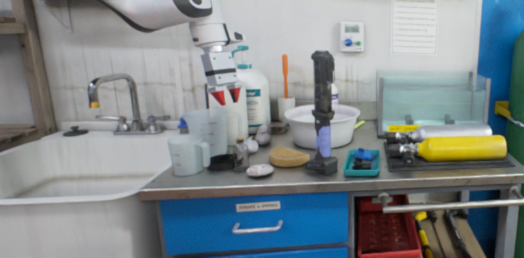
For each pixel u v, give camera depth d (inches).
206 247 36.51
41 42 50.10
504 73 64.32
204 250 36.54
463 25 60.87
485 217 70.13
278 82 57.23
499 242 45.74
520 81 56.75
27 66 48.98
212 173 37.30
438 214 60.43
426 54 60.66
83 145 49.48
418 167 40.68
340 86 59.21
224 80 36.42
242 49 49.25
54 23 49.91
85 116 53.13
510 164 42.76
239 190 34.83
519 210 59.96
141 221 36.52
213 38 35.15
